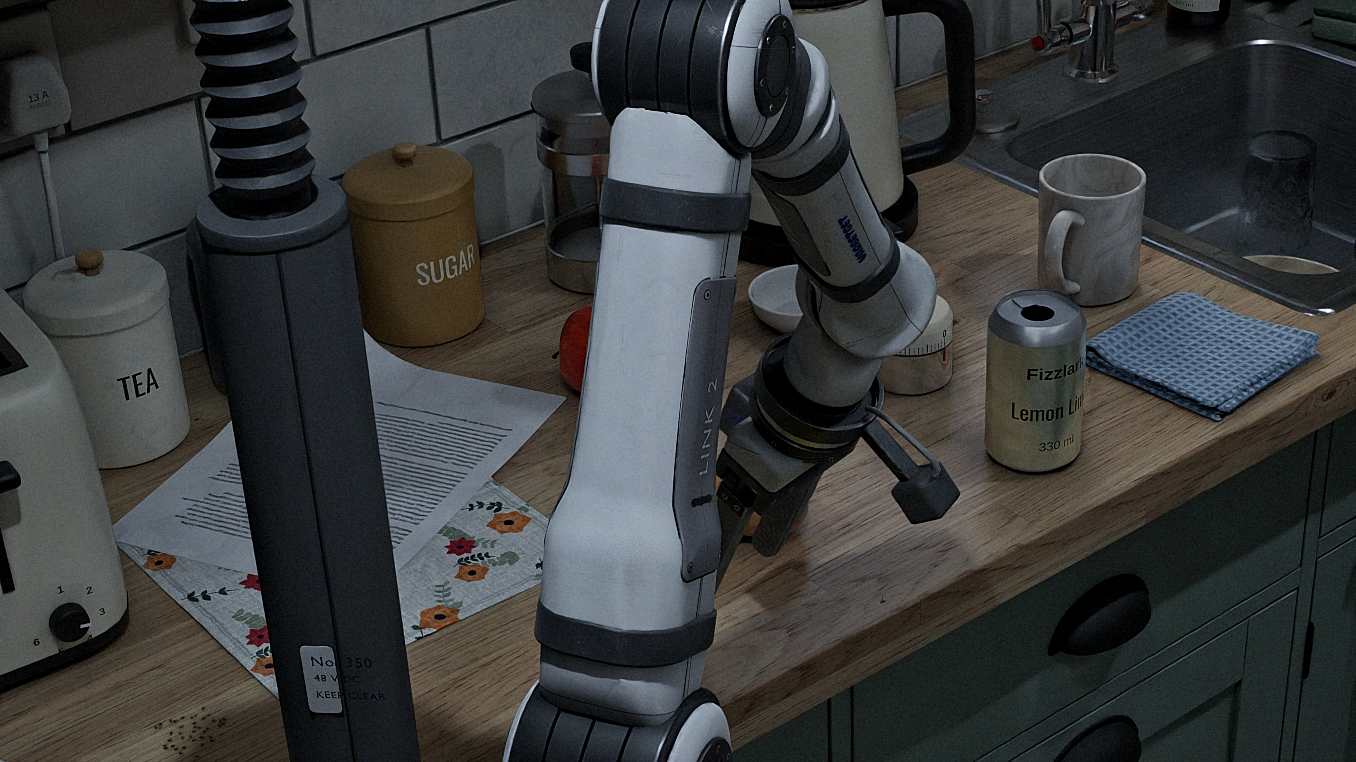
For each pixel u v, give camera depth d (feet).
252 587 4.840
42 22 5.128
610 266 2.929
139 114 5.422
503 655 4.598
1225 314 5.619
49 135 5.278
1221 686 5.881
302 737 2.900
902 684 4.998
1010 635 5.188
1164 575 5.502
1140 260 5.956
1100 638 5.289
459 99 5.976
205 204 2.595
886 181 6.015
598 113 5.662
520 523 5.008
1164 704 5.735
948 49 5.954
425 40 5.838
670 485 2.944
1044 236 5.727
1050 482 5.058
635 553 2.920
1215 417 5.254
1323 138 7.186
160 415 5.280
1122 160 5.764
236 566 4.910
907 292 3.707
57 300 5.112
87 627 4.558
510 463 5.231
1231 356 5.439
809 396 3.887
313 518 2.711
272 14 2.443
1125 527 5.076
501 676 4.538
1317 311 5.658
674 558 2.942
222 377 5.529
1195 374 5.373
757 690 4.477
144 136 5.435
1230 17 7.377
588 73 5.762
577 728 3.032
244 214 2.554
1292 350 5.447
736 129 2.873
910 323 3.759
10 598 4.473
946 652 5.056
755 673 4.509
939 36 7.036
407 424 5.394
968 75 5.978
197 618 4.749
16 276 5.363
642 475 2.932
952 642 5.056
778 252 5.984
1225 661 5.845
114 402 5.199
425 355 5.692
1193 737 5.929
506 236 6.242
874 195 5.993
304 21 5.591
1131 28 7.355
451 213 5.586
